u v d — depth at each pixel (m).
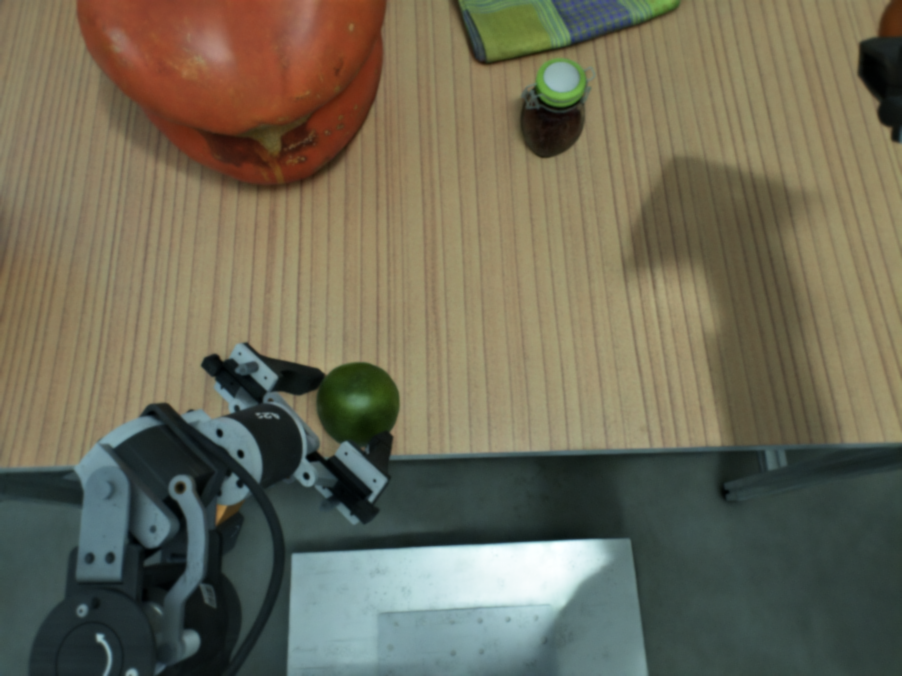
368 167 0.671
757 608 1.269
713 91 0.703
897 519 1.325
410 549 0.848
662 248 0.643
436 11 0.736
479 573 0.839
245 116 0.518
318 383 0.556
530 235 0.647
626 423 0.587
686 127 0.689
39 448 0.577
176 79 0.494
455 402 0.592
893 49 0.329
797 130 0.688
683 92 0.703
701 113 0.694
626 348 0.610
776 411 0.592
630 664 0.807
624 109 0.695
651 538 1.309
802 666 1.238
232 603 0.396
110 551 0.325
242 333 0.612
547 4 0.722
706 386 0.599
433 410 0.590
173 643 0.328
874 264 0.639
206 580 0.393
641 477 1.347
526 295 0.626
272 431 0.427
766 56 0.718
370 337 0.612
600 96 0.701
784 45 0.723
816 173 0.671
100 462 0.343
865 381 0.601
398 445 0.579
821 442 0.583
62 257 0.636
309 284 0.628
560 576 0.839
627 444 0.581
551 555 0.847
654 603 1.270
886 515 1.327
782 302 0.626
